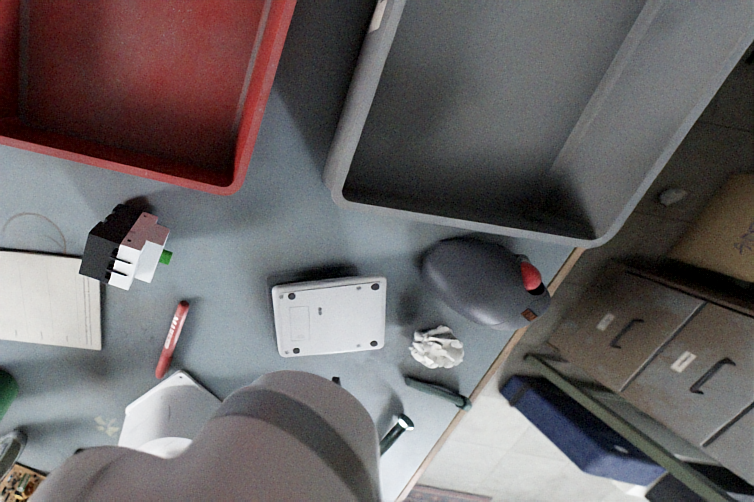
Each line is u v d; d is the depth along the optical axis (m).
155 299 0.371
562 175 0.283
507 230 0.254
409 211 0.253
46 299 0.375
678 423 0.872
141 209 0.332
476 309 0.296
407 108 0.278
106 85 0.288
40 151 0.255
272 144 0.299
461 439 1.446
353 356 0.382
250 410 0.116
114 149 0.296
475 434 1.429
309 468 0.092
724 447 0.796
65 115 0.300
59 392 0.437
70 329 0.389
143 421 0.384
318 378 0.159
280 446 0.097
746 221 0.932
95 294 0.368
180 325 0.366
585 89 0.264
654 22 0.239
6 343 0.412
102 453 0.112
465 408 0.376
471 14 0.251
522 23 0.251
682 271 1.094
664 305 0.938
